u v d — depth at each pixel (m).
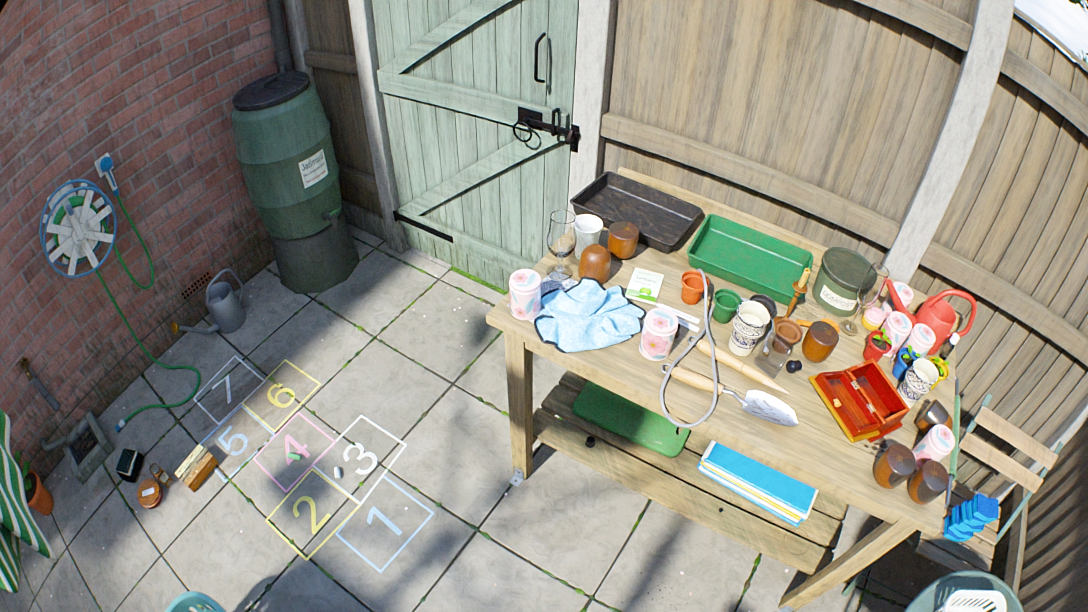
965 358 1.399
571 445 1.742
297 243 2.341
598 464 1.695
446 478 1.896
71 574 1.337
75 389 1.749
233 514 1.708
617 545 1.736
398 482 1.871
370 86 2.065
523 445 1.722
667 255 1.484
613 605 1.586
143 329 2.060
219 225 2.281
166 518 1.644
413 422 2.057
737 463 1.605
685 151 1.542
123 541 1.528
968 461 1.598
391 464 1.920
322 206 2.277
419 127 2.125
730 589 1.614
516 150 1.901
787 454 1.053
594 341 1.246
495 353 2.312
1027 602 0.988
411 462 1.932
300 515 1.743
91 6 1.131
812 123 1.296
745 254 1.500
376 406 2.098
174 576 1.485
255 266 2.598
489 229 2.294
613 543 1.742
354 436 1.995
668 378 1.190
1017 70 0.800
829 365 1.223
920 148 1.149
